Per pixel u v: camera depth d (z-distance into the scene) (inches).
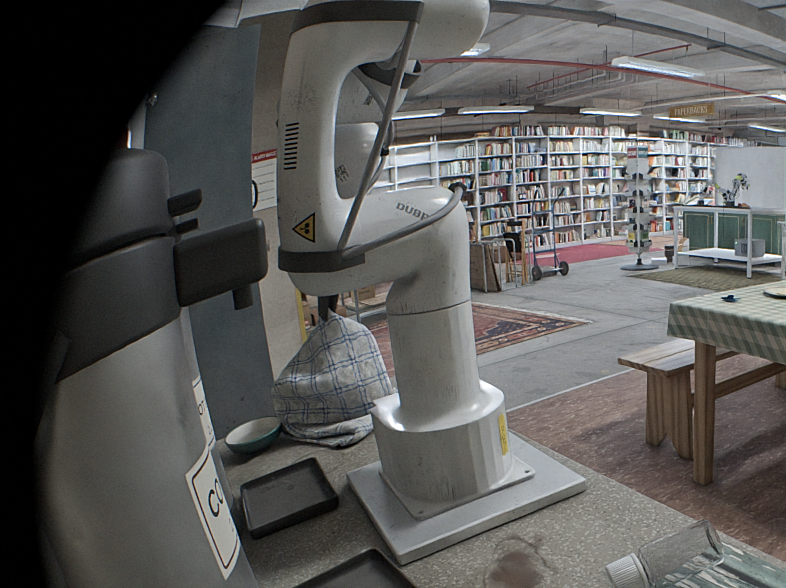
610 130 430.77
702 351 86.67
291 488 21.88
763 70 309.04
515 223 271.77
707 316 80.46
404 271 17.11
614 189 461.67
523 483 21.60
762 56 224.10
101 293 5.92
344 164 19.54
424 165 340.10
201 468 9.75
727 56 260.18
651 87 382.10
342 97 16.10
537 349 170.62
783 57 239.65
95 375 6.23
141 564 7.73
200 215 35.18
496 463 20.87
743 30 179.05
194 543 9.21
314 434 26.33
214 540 9.98
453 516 19.48
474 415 19.86
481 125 380.84
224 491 17.63
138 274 6.83
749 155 293.50
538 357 163.03
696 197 356.96
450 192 17.58
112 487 6.96
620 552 18.61
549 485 21.46
